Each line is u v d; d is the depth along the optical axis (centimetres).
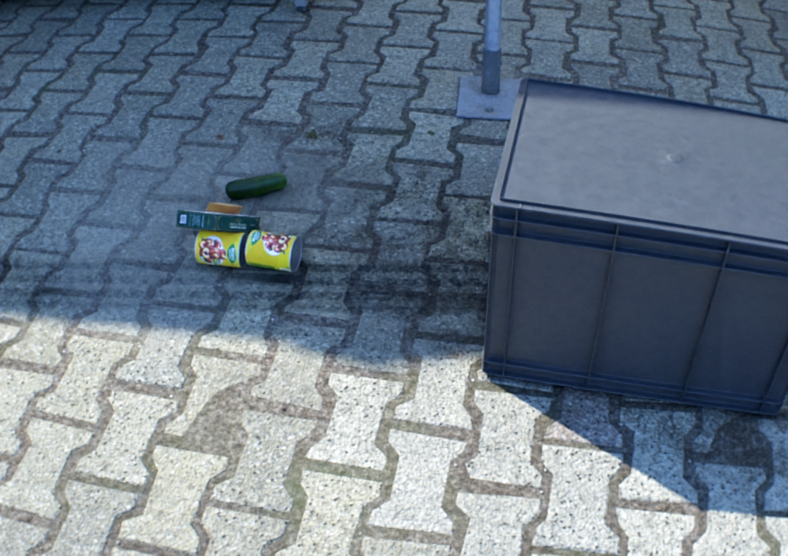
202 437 163.8
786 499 148.6
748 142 156.2
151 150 230.2
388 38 269.7
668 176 148.7
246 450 161.4
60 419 166.6
